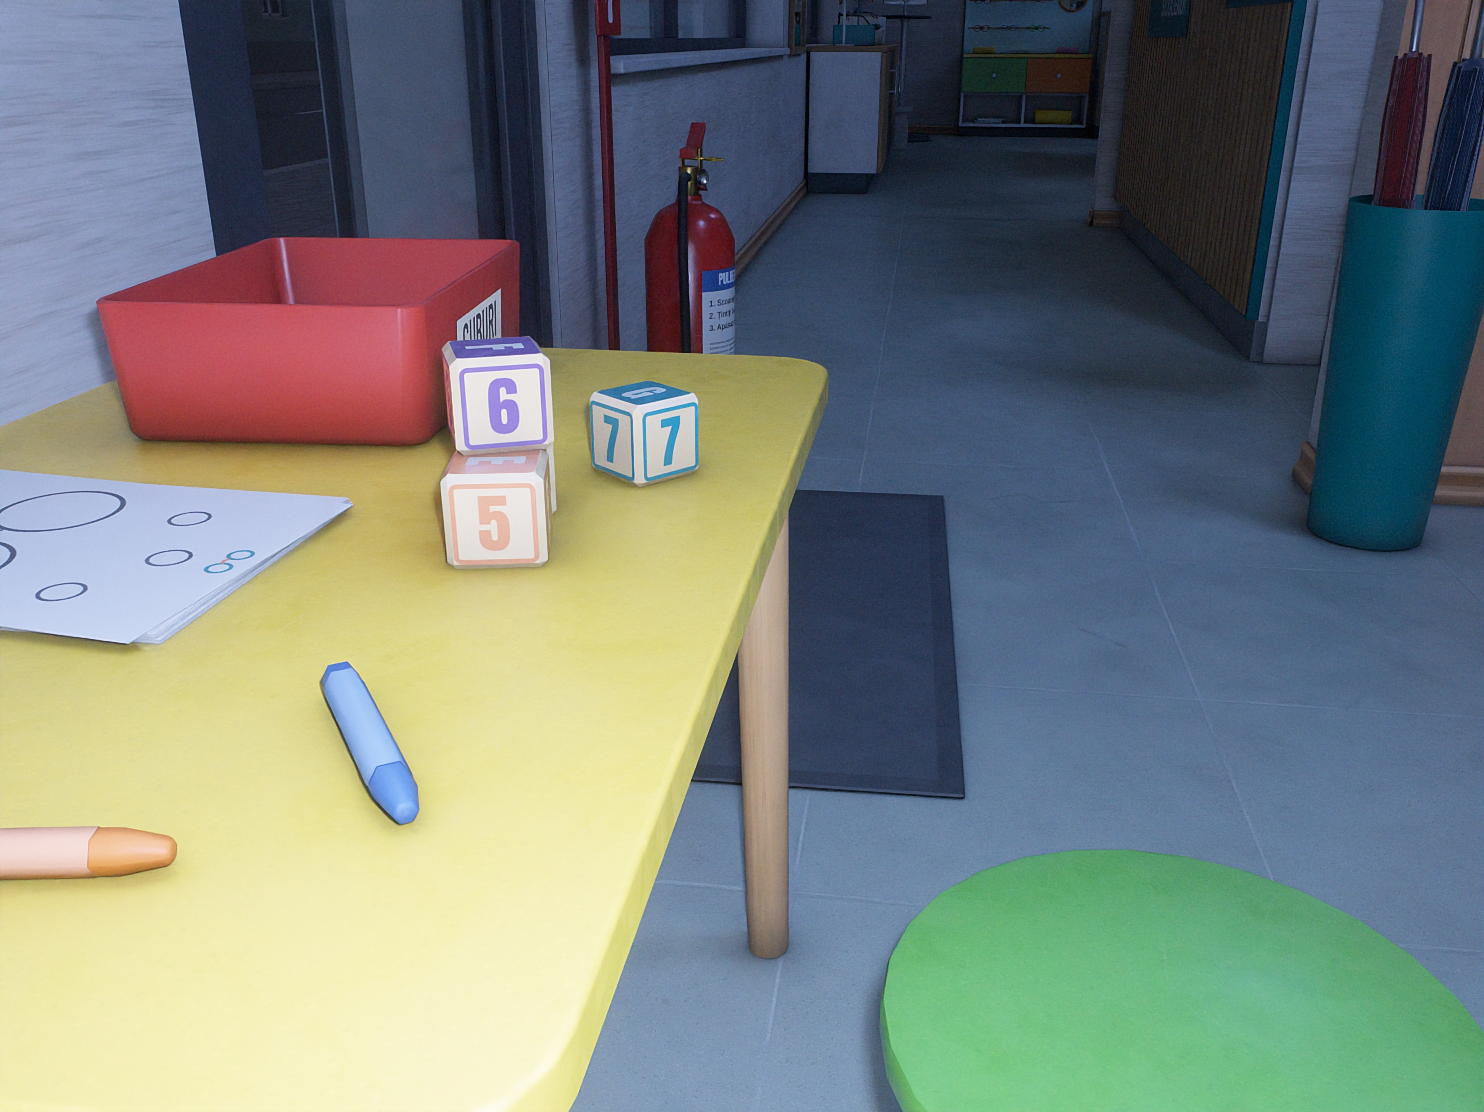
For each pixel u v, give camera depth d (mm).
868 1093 872
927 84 9415
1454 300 1648
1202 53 3387
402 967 298
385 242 854
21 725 403
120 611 471
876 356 2882
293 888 326
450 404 531
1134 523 1895
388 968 298
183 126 965
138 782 372
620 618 477
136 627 458
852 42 5971
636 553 537
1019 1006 570
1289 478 2090
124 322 652
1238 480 2080
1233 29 3050
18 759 384
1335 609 1612
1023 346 2978
